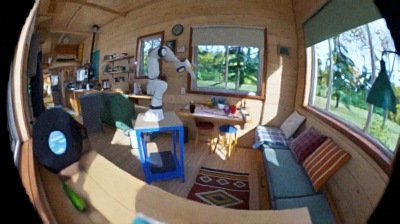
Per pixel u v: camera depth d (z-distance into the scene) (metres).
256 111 2.050
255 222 0.259
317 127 1.063
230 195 1.166
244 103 2.001
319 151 0.781
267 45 1.772
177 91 2.359
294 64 1.703
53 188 0.141
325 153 0.696
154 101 1.199
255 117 2.074
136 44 2.411
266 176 0.971
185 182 1.356
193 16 1.978
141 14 2.229
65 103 3.591
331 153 0.629
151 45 2.421
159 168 1.258
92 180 0.321
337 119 0.771
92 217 0.167
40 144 0.150
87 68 2.646
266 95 1.951
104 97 2.421
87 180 0.307
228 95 2.089
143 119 1.199
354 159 0.379
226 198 1.125
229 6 1.770
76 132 0.365
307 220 0.195
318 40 0.934
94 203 0.225
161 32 2.183
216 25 1.860
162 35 2.190
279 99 1.900
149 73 1.109
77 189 0.234
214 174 1.526
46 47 1.765
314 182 0.622
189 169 1.607
